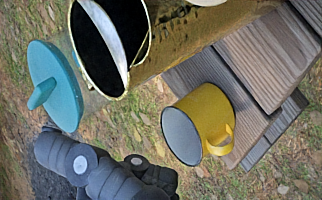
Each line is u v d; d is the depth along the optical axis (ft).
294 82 2.014
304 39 1.882
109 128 9.284
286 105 3.521
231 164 2.561
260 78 2.147
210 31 1.592
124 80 1.434
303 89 5.257
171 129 2.475
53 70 2.050
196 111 2.264
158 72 1.535
